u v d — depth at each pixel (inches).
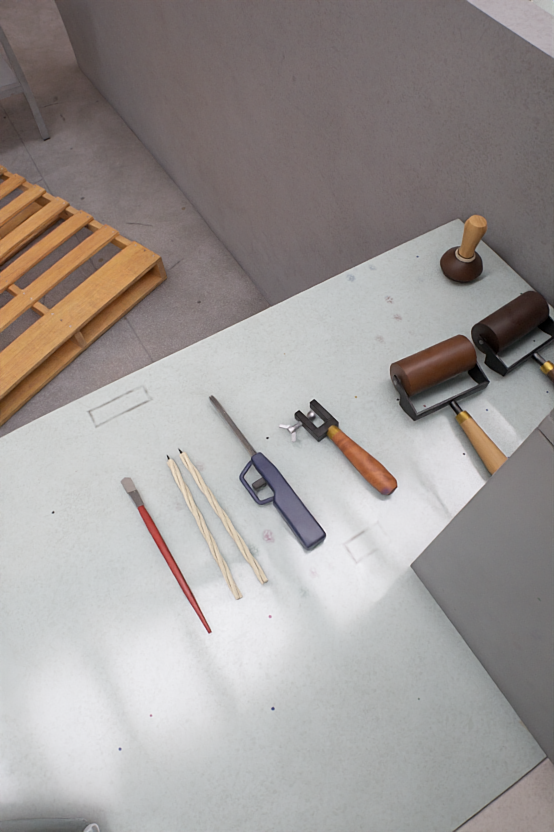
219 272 78.04
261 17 40.52
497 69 25.41
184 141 72.19
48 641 22.65
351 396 28.17
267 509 25.38
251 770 20.62
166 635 22.88
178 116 69.12
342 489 25.86
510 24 23.89
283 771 20.62
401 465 26.45
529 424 27.53
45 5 114.20
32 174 88.11
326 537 24.82
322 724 21.42
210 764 20.69
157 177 87.09
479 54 25.80
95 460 26.41
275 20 39.17
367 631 23.03
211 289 76.63
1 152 91.34
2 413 66.71
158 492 25.71
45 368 69.69
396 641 22.87
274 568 24.17
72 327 68.11
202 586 23.80
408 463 26.50
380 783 20.42
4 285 71.25
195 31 51.62
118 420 27.40
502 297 31.21
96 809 19.75
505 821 19.69
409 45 29.47
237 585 23.83
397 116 34.08
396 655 22.62
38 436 26.95
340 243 49.49
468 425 26.54
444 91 29.37
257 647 22.71
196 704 21.70
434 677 22.24
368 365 29.03
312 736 21.22
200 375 28.64
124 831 19.44
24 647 22.50
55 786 20.07
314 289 31.32
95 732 21.09
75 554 24.36
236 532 24.69
